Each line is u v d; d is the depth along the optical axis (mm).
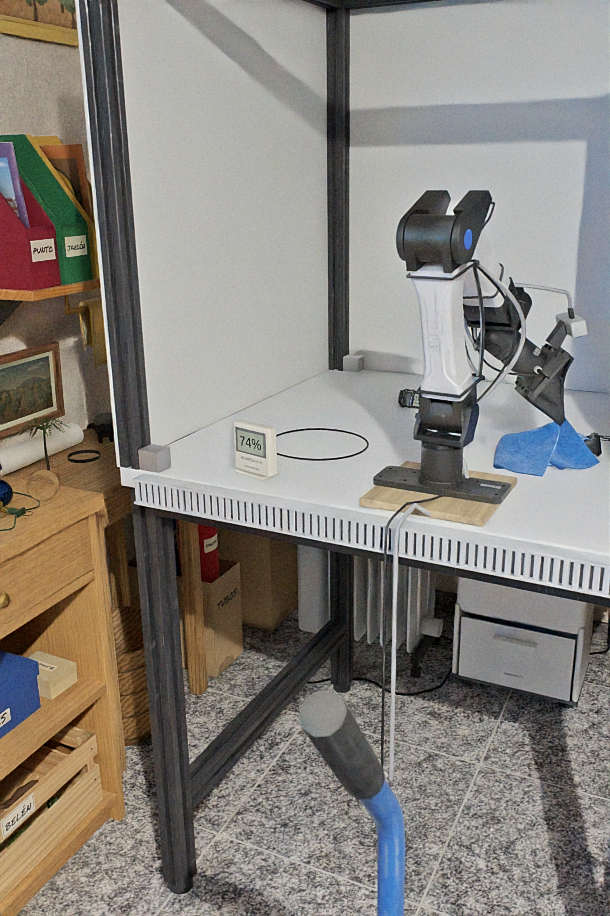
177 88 1438
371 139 1936
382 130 1918
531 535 1148
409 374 2054
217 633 2417
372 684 2406
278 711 1984
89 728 1861
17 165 1740
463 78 1807
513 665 2281
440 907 1677
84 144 2138
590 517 1204
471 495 1233
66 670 1766
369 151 1946
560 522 1188
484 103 1803
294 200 1847
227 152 1596
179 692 1589
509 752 2119
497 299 1287
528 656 2254
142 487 1385
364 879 1746
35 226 1744
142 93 1361
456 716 2261
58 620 1802
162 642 1525
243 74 1608
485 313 1331
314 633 2674
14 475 1907
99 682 1798
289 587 2761
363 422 1670
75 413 2234
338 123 1919
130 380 1370
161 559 1479
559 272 1833
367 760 586
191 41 1455
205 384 1634
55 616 1802
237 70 1589
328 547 1300
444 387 1217
